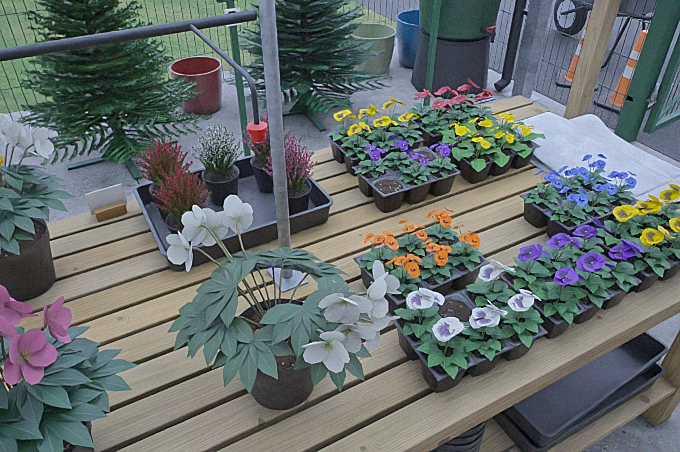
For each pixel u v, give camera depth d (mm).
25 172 1038
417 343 940
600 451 1622
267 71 883
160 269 1187
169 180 1165
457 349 922
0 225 958
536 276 1058
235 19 813
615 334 1038
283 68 2958
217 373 967
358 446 857
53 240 1262
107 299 1111
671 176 1468
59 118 2686
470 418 910
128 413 903
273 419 900
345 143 1461
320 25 2892
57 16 2574
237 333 767
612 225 1161
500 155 1426
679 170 1500
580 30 4394
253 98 632
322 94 3078
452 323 874
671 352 1551
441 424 887
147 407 912
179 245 847
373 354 1000
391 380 955
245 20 822
